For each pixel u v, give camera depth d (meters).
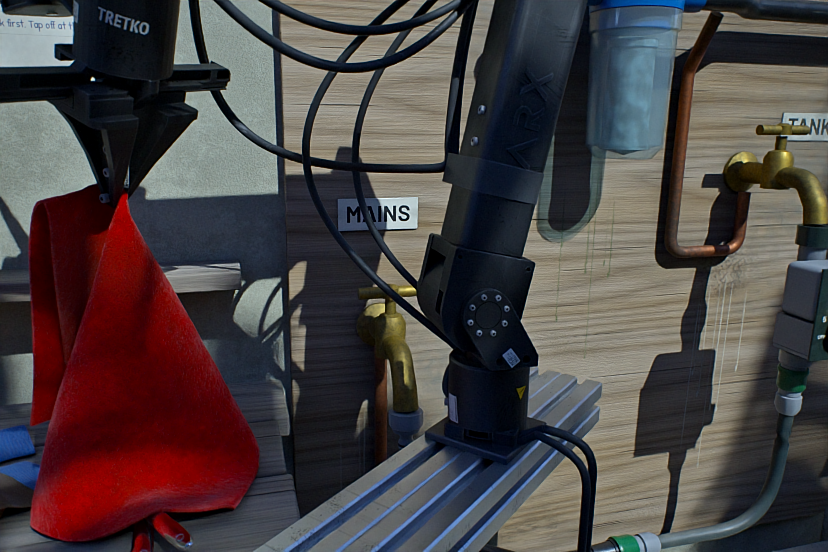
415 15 0.469
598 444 0.859
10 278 0.592
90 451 0.429
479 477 0.433
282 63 0.642
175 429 0.468
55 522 0.422
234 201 0.677
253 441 0.521
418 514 0.393
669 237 0.796
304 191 0.676
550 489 0.854
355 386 0.743
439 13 0.428
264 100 0.663
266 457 0.536
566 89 0.732
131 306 0.437
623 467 0.880
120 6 0.354
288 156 0.516
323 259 0.698
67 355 0.442
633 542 0.751
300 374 0.721
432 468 0.443
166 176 0.653
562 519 0.871
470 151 0.437
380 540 0.366
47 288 0.429
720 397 0.900
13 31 0.587
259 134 0.669
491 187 0.421
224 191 0.672
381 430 0.741
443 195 0.720
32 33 0.592
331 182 0.682
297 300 0.701
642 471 0.891
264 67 0.656
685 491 0.922
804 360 0.740
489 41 0.436
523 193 0.427
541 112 0.418
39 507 0.430
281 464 0.525
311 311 0.708
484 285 0.430
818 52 0.815
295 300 0.700
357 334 0.729
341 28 0.386
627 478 0.887
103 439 0.432
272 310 0.715
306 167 0.503
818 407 0.958
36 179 0.622
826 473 0.995
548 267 0.778
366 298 0.656
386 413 0.740
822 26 0.808
